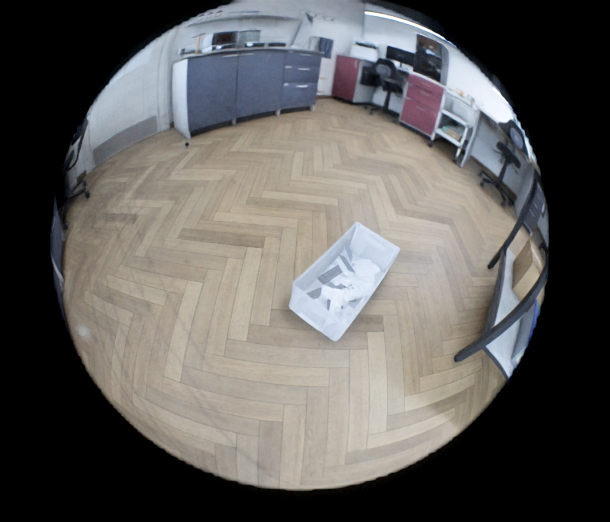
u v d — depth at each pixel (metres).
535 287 0.298
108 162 1.532
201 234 1.016
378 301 0.870
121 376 0.485
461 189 1.692
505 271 0.764
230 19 1.298
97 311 0.634
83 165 1.291
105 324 0.612
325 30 2.170
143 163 1.465
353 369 0.676
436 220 1.287
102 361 0.482
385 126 2.549
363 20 2.186
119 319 0.654
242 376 0.627
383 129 2.425
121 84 1.056
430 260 1.047
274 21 1.663
